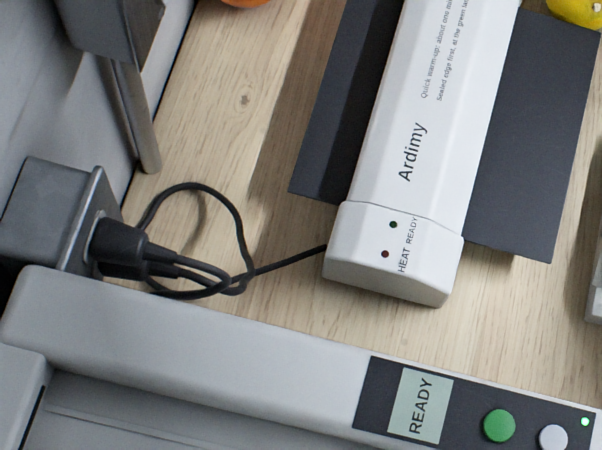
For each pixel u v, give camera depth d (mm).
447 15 994
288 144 1011
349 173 974
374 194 930
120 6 617
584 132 1082
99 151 840
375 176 936
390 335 980
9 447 600
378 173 936
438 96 969
